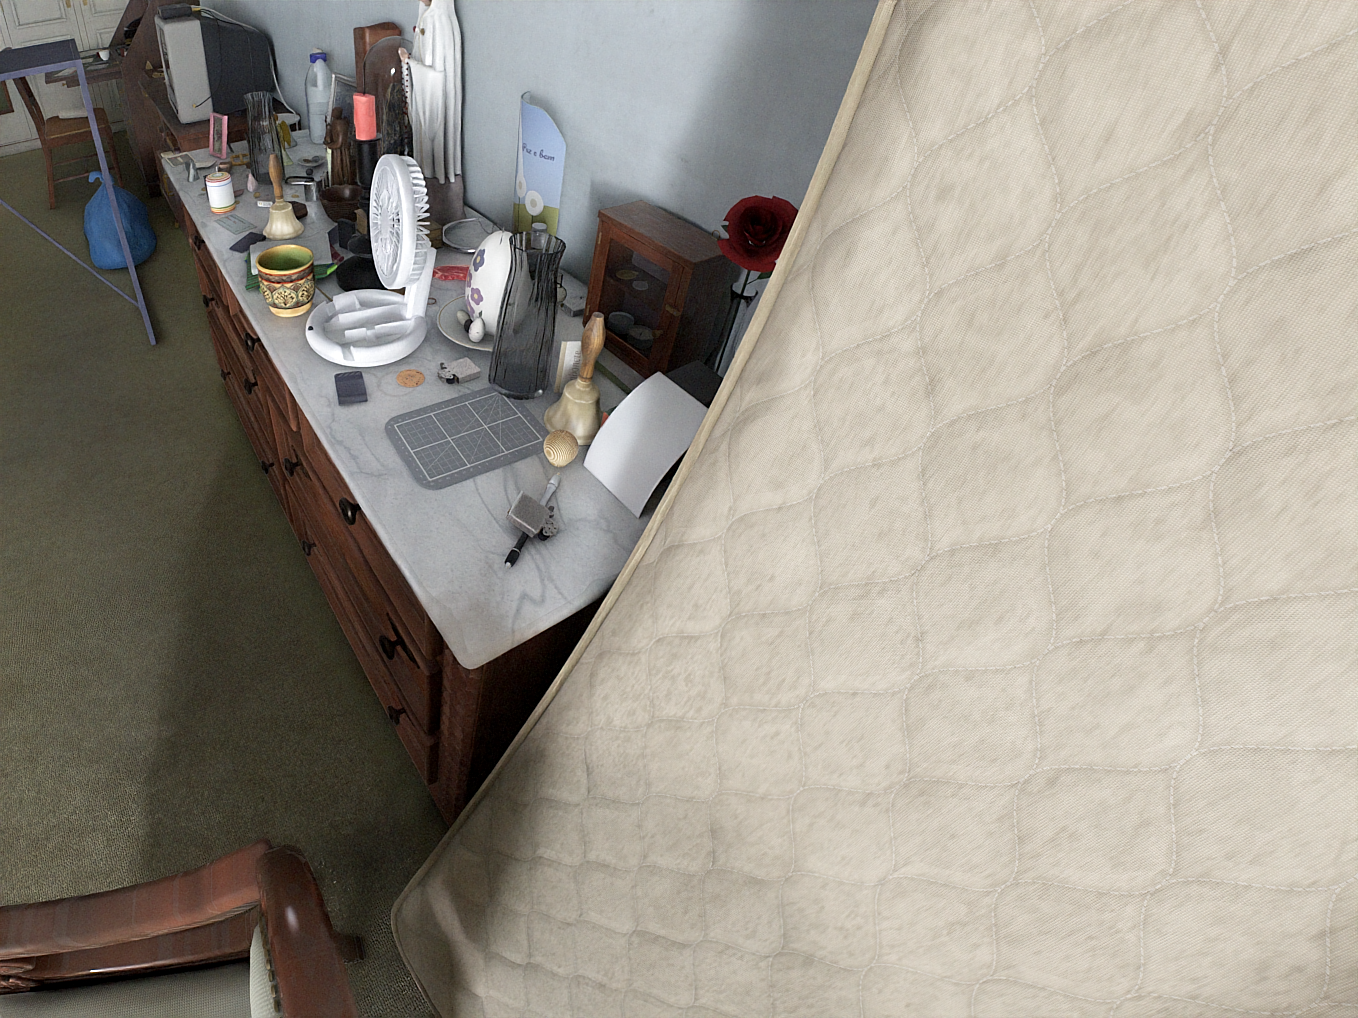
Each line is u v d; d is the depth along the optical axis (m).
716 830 0.455
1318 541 0.188
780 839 0.410
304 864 0.395
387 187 0.820
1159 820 0.232
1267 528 0.203
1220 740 0.216
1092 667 0.261
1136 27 0.223
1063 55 0.251
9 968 0.489
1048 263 0.272
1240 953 0.197
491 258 0.844
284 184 1.436
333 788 1.121
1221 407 0.216
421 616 0.761
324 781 1.132
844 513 0.375
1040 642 0.283
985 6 0.274
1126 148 0.236
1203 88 0.208
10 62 1.763
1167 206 0.227
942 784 0.322
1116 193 0.243
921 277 0.327
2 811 1.041
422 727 0.946
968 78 0.288
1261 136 0.194
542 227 0.929
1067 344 0.268
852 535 0.370
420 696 0.917
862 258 0.354
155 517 1.664
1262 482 0.204
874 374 0.355
